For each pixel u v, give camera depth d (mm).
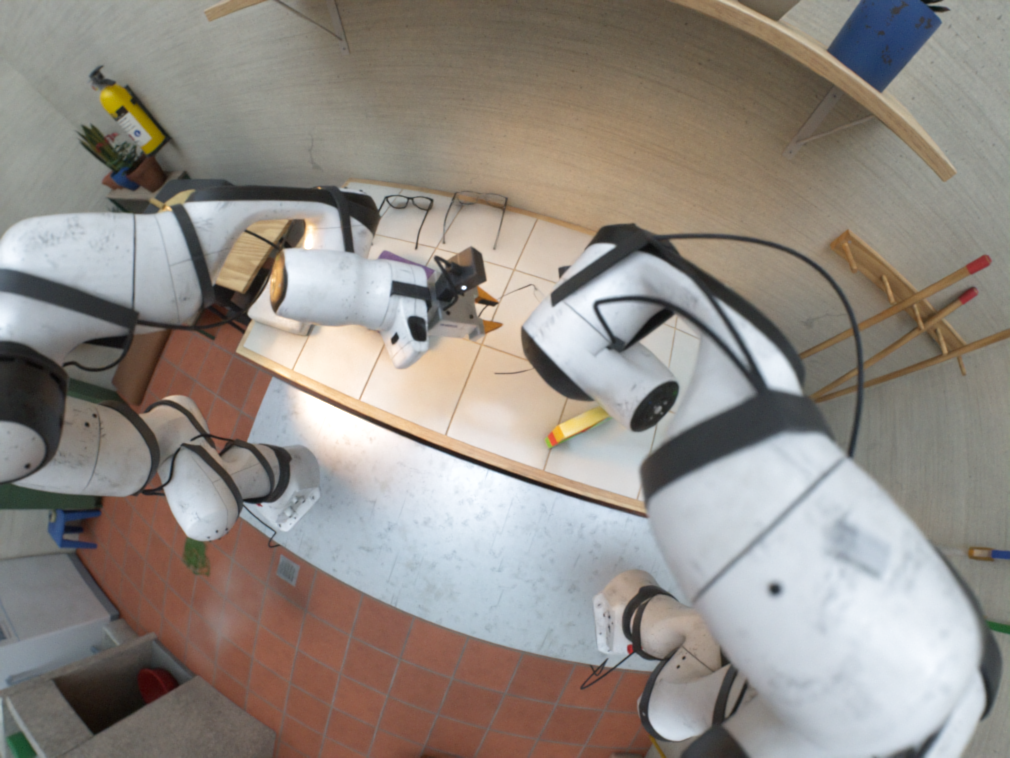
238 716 805
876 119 222
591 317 282
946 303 367
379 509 662
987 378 344
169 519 1119
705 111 379
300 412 706
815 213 437
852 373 659
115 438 192
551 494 693
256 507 575
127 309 136
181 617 968
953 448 419
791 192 431
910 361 576
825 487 87
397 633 1117
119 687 556
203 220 182
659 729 256
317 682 994
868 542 66
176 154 730
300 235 1235
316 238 331
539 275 723
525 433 628
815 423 110
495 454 617
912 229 317
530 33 345
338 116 581
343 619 1111
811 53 140
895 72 117
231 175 857
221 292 792
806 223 469
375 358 652
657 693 293
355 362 647
